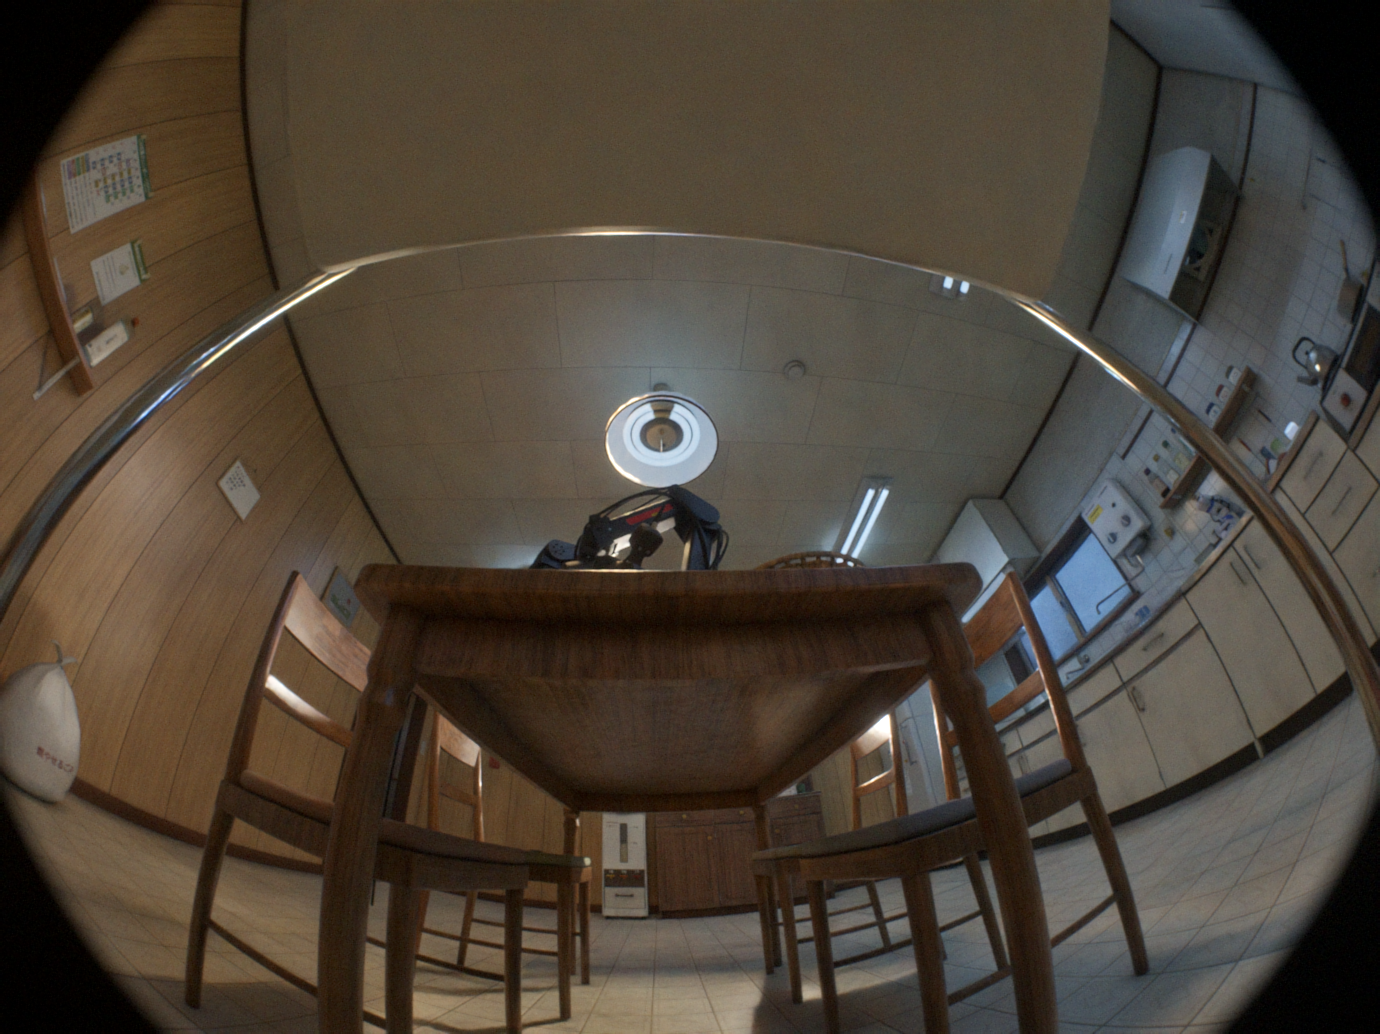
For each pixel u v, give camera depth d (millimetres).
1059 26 96
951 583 485
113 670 560
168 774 687
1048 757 1638
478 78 153
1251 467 877
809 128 193
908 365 2127
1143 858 556
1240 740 580
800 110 184
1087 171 1191
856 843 488
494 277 1689
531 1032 421
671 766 1038
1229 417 955
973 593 509
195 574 1093
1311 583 62
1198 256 958
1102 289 1665
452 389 2073
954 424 2415
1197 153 527
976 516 2766
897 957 750
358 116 148
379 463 2358
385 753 344
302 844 293
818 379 2189
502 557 3060
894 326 1966
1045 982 160
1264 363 716
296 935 483
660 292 1827
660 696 657
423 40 123
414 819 2628
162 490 909
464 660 434
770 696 689
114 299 487
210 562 1193
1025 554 2452
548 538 2939
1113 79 738
